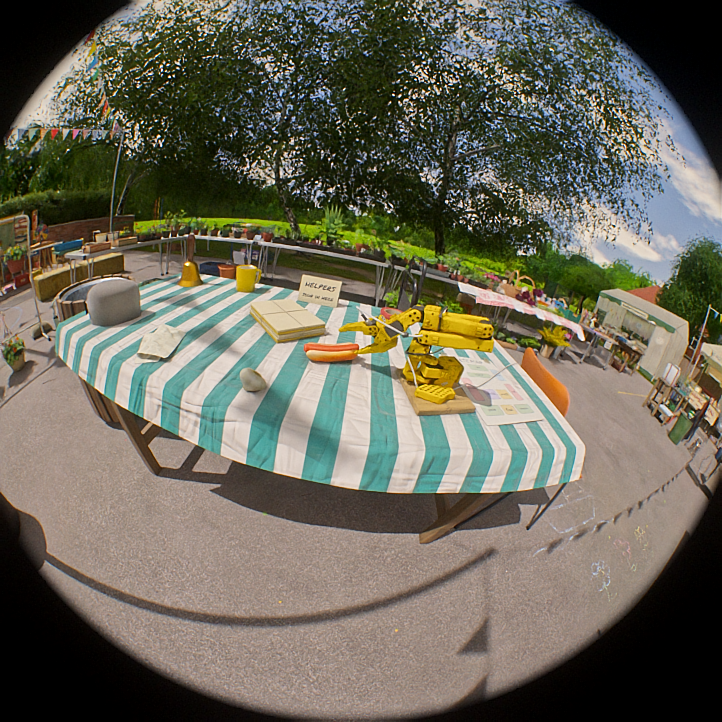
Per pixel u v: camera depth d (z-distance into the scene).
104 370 0.326
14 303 0.960
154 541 0.424
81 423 0.659
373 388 0.476
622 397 2.167
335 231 3.198
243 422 0.335
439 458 0.339
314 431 0.344
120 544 0.325
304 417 0.366
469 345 0.392
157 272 3.239
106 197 4.642
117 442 0.712
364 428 0.370
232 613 0.304
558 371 2.653
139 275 2.949
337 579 0.527
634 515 0.450
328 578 0.526
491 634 0.233
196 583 0.358
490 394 0.520
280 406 0.377
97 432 0.685
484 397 0.505
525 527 0.705
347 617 0.382
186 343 0.469
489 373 0.624
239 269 0.813
